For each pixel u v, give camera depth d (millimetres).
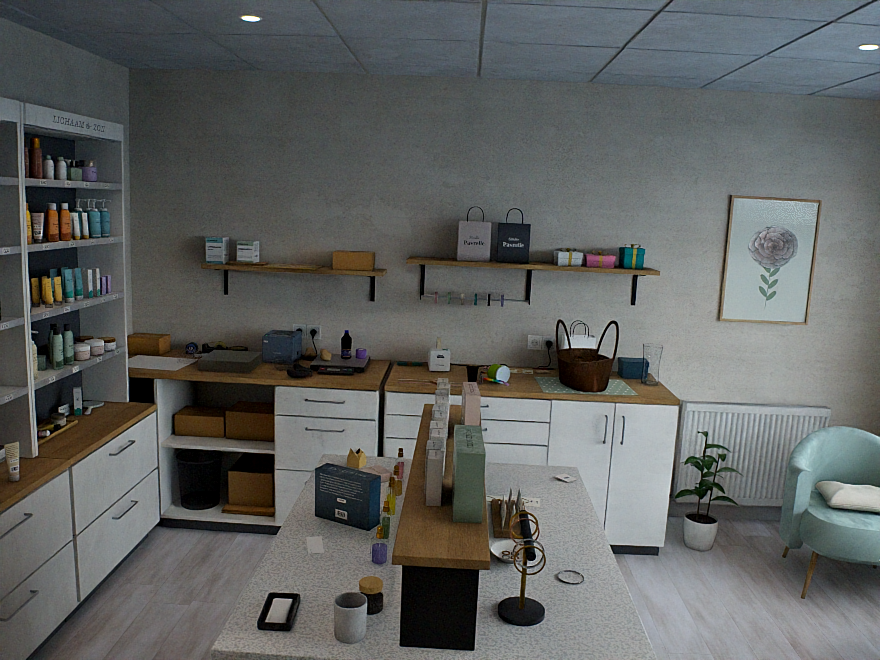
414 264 4253
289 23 2969
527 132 4109
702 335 4261
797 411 4213
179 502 4096
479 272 4248
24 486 2603
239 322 4346
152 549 3728
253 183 4209
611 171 4127
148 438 3666
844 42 2788
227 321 4348
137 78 4134
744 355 4271
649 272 3976
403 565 1491
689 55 3217
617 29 2835
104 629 3001
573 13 2638
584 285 4238
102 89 3841
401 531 1576
